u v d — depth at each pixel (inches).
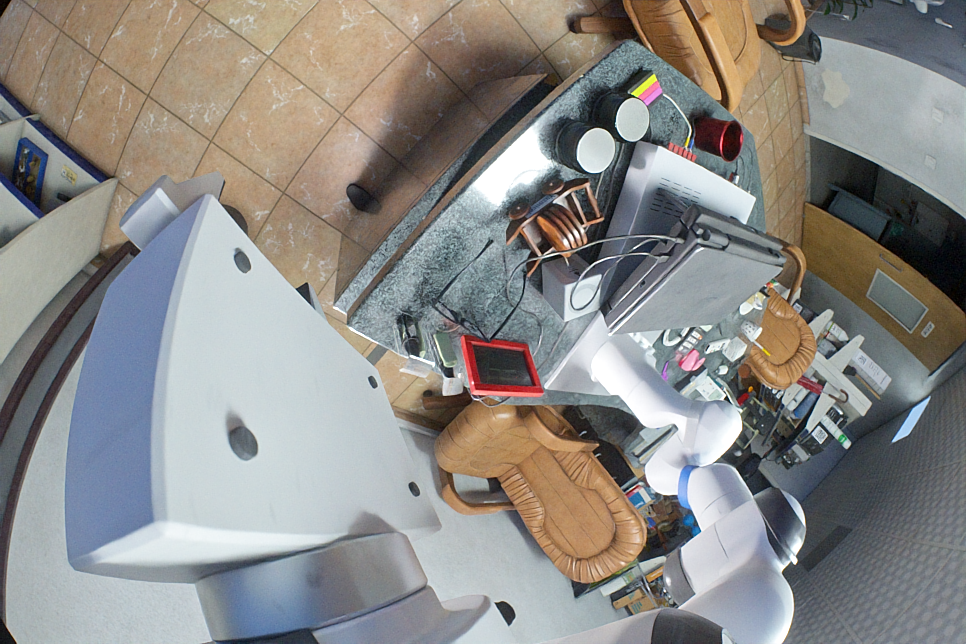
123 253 27.34
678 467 21.76
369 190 42.18
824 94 47.71
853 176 97.39
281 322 3.19
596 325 29.82
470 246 21.18
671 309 22.43
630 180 21.20
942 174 23.15
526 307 26.05
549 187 19.64
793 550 8.80
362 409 4.33
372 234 29.36
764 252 19.40
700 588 11.00
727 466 18.56
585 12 35.25
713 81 29.68
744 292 24.34
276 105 30.56
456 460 55.91
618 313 22.32
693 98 19.61
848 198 80.79
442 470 60.95
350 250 32.44
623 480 73.36
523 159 18.87
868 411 110.11
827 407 59.28
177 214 2.59
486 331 26.01
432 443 70.72
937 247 80.47
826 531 70.55
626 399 29.33
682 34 25.23
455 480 66.26
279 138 33.18
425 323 23.45
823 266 96.66
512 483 65.18
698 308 24.03
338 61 30.49
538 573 58.56
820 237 88.57
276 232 40.00
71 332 16.59
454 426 56.15
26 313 11.15
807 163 74.73
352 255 30.81
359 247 30.38
